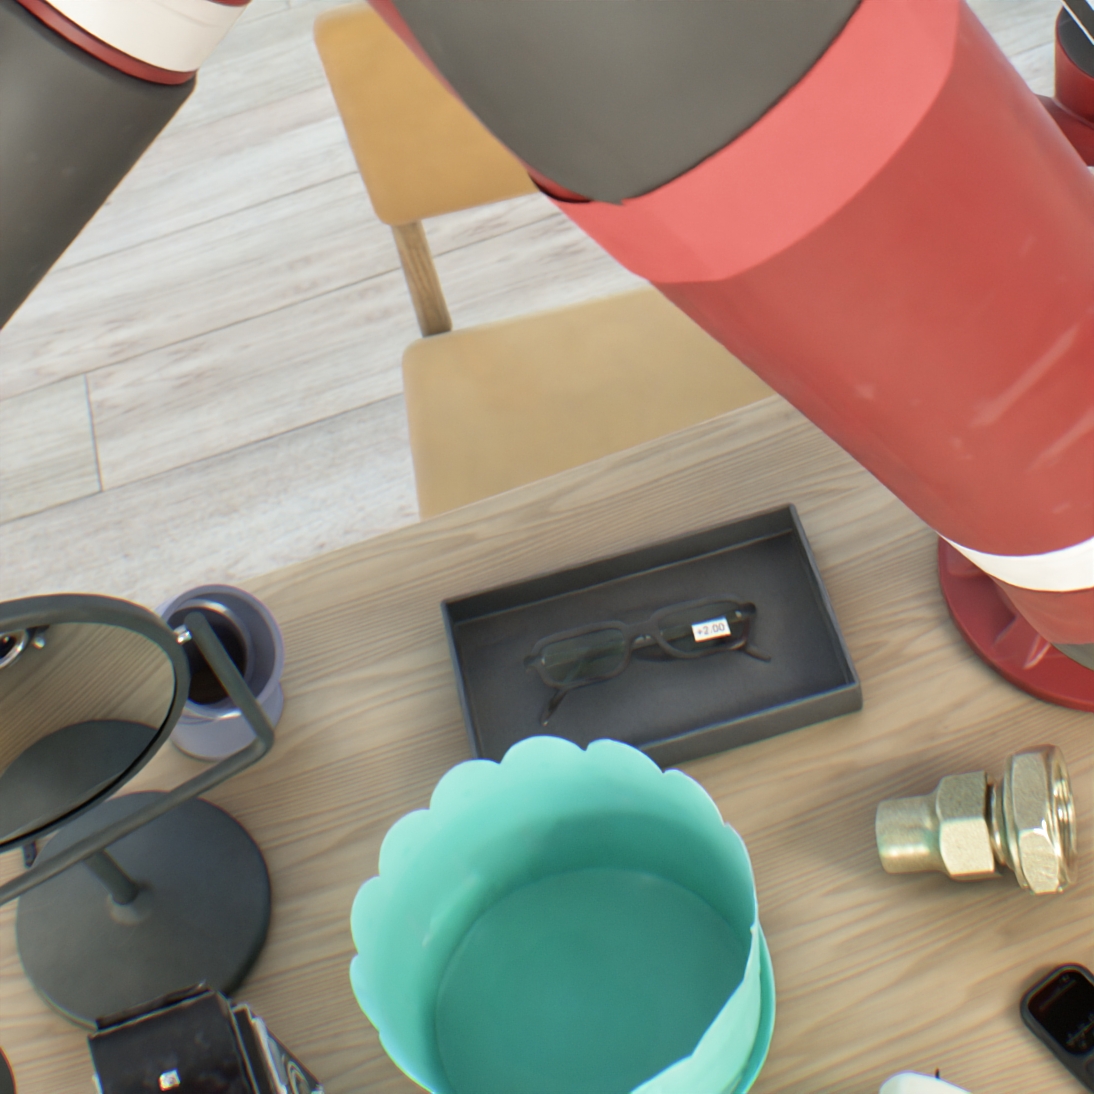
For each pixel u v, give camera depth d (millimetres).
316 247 2363
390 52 1385
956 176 429
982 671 959
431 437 1497
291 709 999
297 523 2022
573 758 840
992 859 829
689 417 1477
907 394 458
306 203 2430
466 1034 831
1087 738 917
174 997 732
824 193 409
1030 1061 784
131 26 504
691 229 408
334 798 951
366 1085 817
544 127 393
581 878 894
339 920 892
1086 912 840
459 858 851
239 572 1978
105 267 2387
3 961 886
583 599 1030
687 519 1068
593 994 841
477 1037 829
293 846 930
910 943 843
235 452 2115
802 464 1087
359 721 988
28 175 509
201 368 2226
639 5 376
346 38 1372
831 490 1069
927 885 867
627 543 1061
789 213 409
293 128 2551
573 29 376
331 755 973
